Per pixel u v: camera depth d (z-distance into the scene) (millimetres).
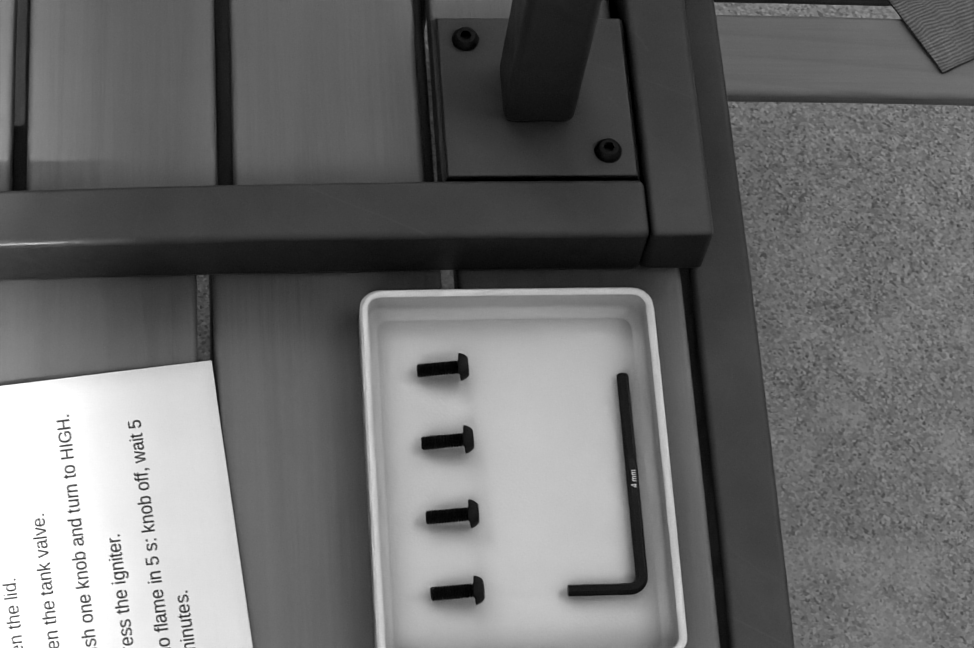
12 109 951
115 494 912
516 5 894
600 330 945
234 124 952
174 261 932
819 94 1333
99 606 896
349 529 915
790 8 1863
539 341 942
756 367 948
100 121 948
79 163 941
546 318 946
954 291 1787
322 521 915
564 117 941
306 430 927
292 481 920
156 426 922
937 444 1743
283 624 901
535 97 927
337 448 926
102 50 959
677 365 947
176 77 957
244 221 921
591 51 959
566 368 939
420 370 929
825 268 1786
